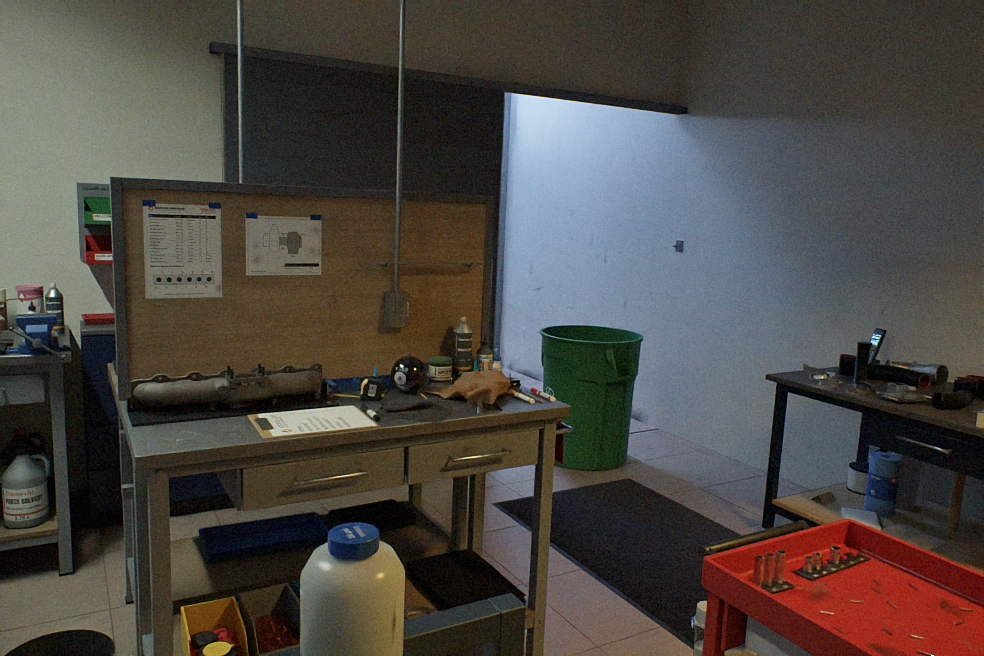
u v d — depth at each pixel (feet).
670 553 11.044
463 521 9.708
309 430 6.519
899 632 4.290
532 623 8.126
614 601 9.660
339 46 12.594
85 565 10.019
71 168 10.953
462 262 8.747
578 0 14.758
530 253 21.915
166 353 7.420
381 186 13.124
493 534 11.489
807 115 13.675
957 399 9.653
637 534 11.657
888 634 4.264
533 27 14.357
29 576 9.676
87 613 8.886
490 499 12.859
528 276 22.061
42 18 10.497
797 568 5.025
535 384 21.423
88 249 11.143
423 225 8.576
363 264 8.059
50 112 10.717
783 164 14.170
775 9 14.177
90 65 10.869
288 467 6.471
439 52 13.492
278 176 12.225
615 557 10.848
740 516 12.575
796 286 14.036
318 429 6.558
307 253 7.961
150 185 7.097
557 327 15.642
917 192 11.988
